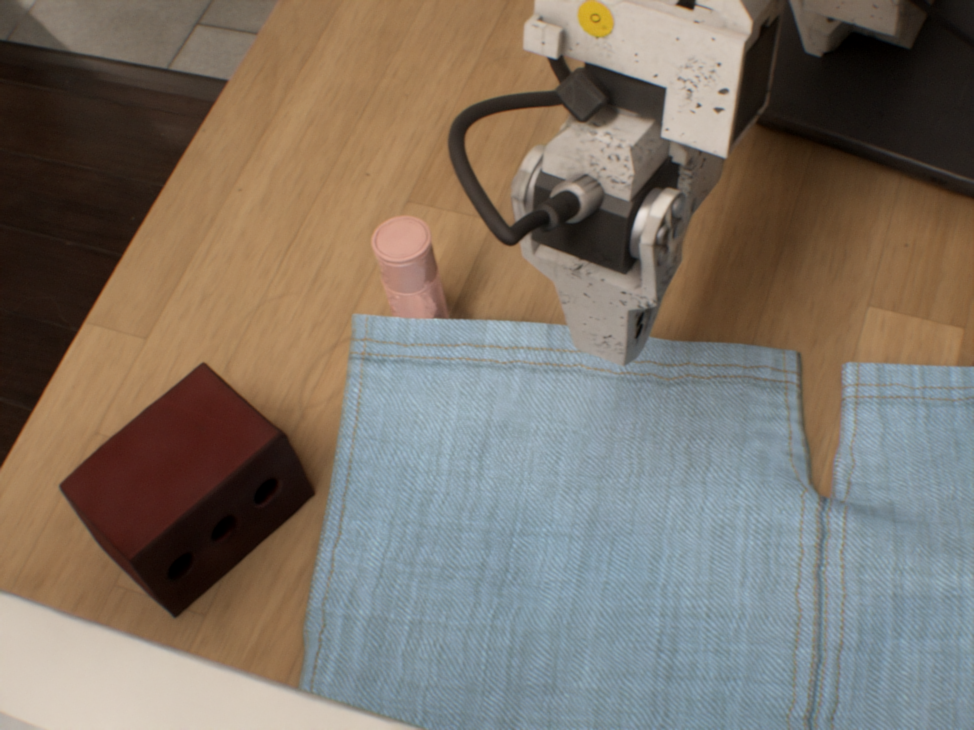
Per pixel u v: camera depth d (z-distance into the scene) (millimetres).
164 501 536
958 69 639
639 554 551
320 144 692
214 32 2188
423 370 583
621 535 558
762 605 527
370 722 265
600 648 530
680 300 620
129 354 638
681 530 550
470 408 583
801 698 516
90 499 540
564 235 401
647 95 384
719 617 528
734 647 522
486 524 571
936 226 626
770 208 641
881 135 623
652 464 573
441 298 580
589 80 377
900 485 555
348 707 269
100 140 2094
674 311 618
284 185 680
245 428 550
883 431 572
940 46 647
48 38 2231
